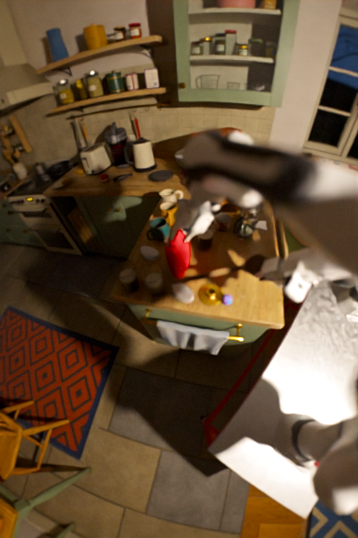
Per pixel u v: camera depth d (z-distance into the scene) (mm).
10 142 1417
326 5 433
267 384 615
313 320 749
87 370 1313
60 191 1223
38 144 1439
